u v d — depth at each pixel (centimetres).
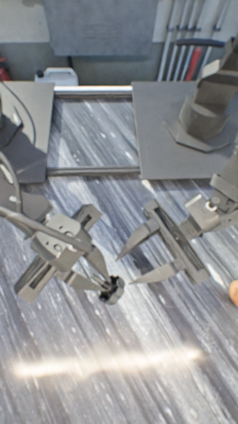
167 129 65.0
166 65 179.0
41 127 63.9
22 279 29.3
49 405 40.2
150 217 38.1
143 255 52.2
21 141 61.6
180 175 58.8
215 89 54.7
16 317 45.8
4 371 42.0
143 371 42.8
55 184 59.3
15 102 67.7
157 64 177.7
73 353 43.6
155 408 40.6
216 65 49.3
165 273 33.4
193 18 147.9
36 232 26.3
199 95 56.8
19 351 43.4
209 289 49.6
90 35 133.5
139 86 72.7
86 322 45.9
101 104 72.4
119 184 60.0
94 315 46.5
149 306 47.7
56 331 45.1
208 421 40.1
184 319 46.9
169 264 33.5
